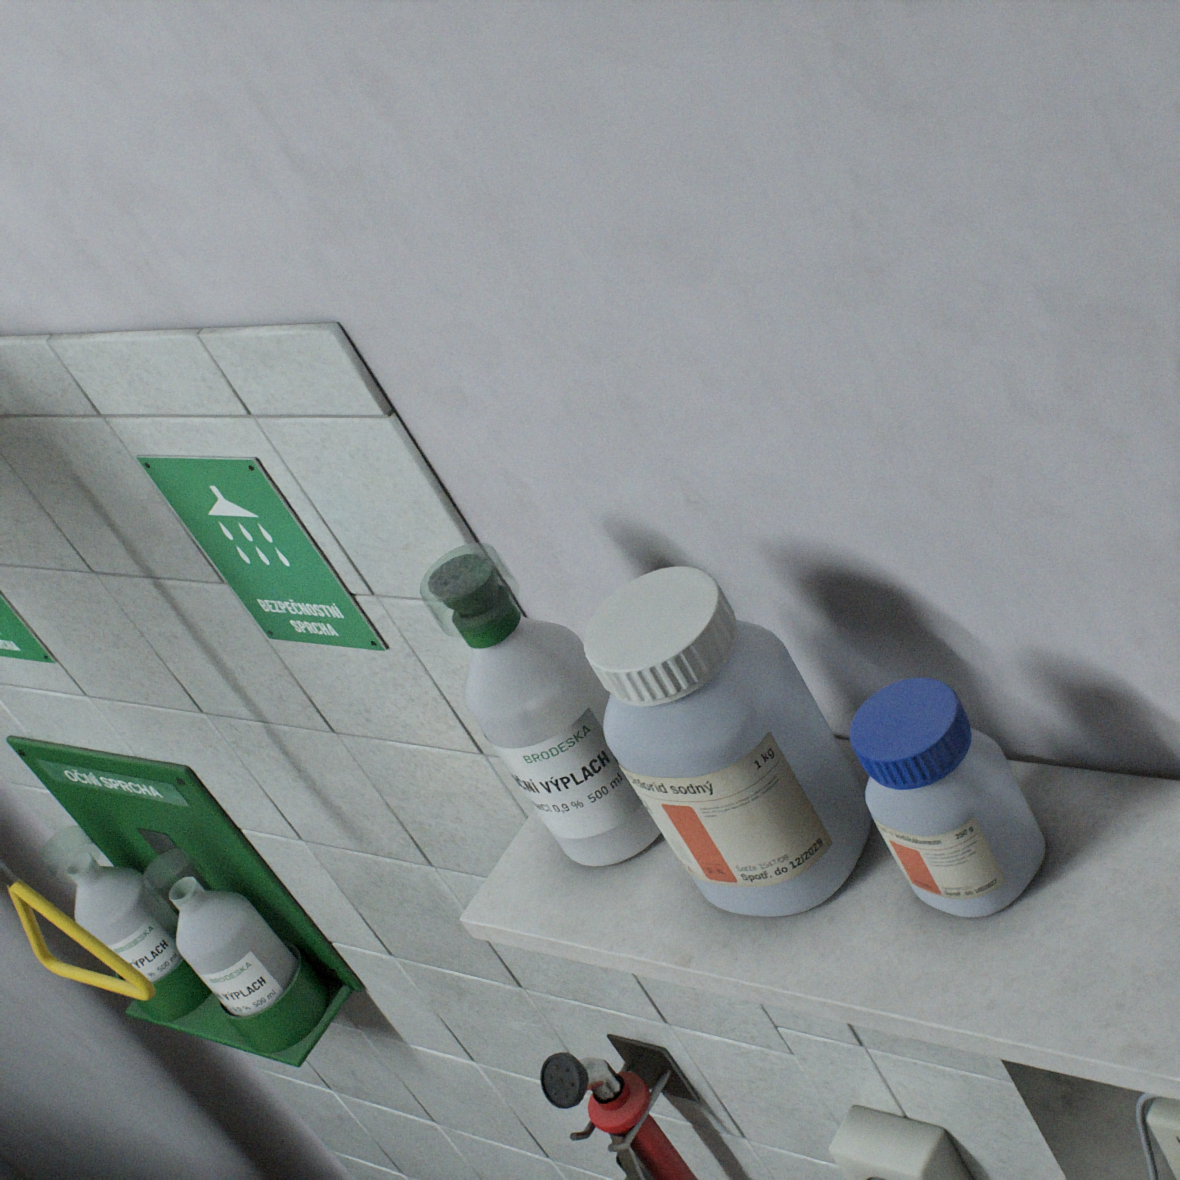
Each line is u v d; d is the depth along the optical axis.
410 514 1.280
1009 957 1.035
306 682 1.526
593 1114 1.668
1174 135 0.802
